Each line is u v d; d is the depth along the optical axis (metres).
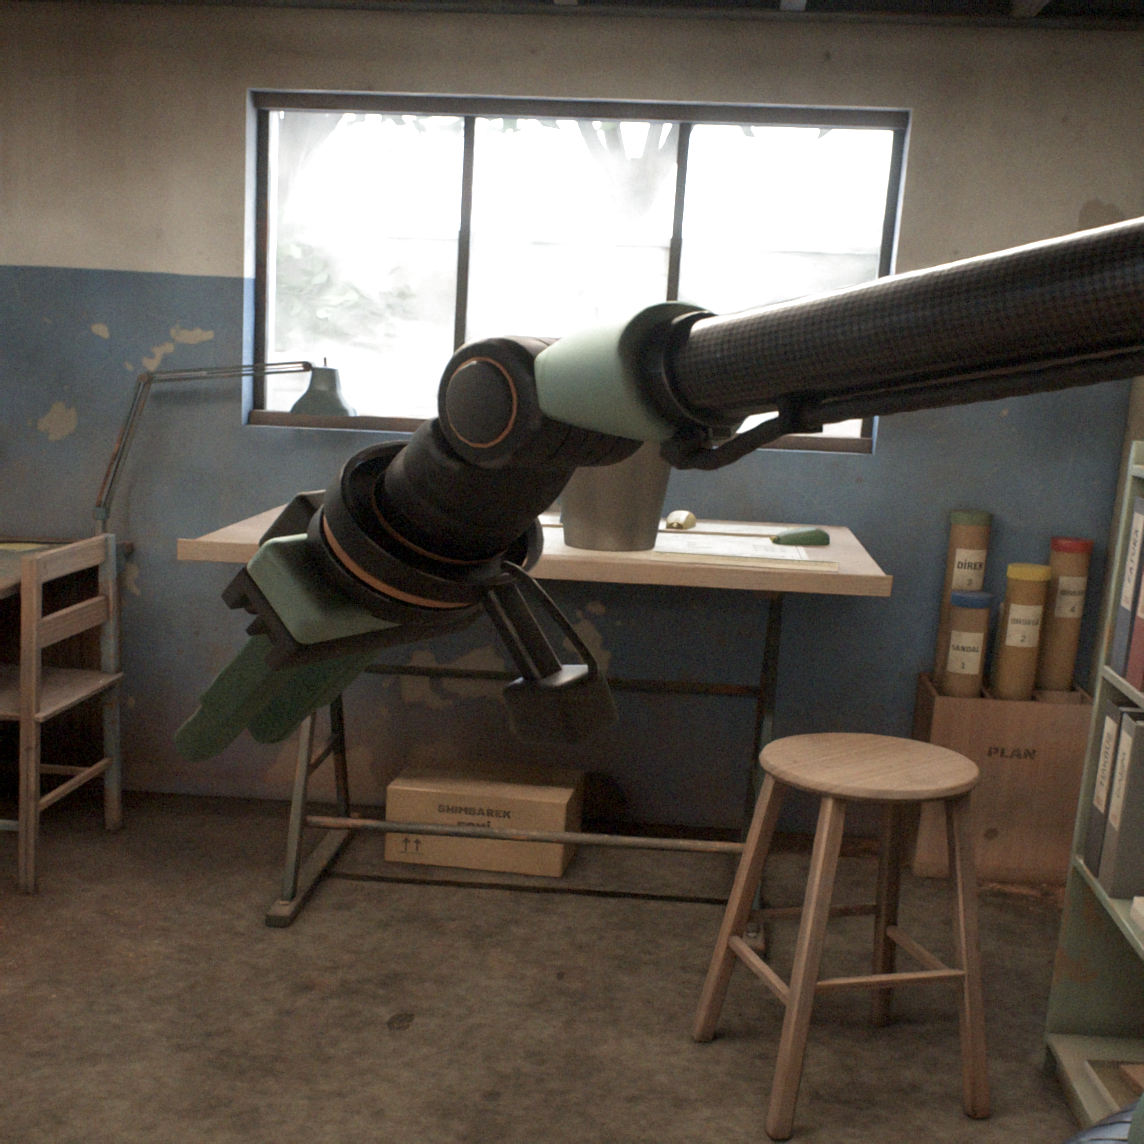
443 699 3.587
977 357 0.317
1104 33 3.149
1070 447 3.342
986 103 3.198
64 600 3.533
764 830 2.367
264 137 3.419
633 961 2.807
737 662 3.510
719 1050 2.467
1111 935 2.371
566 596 3.507
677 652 3.516
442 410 0.432
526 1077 2.350
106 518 3.412
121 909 2.952
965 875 2.221
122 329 3.451
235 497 3.517
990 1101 2.336
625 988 2.688
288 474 3.495
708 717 3.545
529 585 0.458
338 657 0.502
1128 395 3.308
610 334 0.383
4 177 3.395
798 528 3.269
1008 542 3.399
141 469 3.520
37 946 2.763
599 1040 2.485
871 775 2.192
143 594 3.588
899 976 2.214
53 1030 2.440
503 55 3.253
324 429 3.469
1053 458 3.350
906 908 3.132
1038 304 0.300
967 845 2.216
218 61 3.303
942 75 3.192
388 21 3.256
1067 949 2.382
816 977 2.175
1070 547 3.282
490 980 2.698
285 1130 2.166
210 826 3.461
